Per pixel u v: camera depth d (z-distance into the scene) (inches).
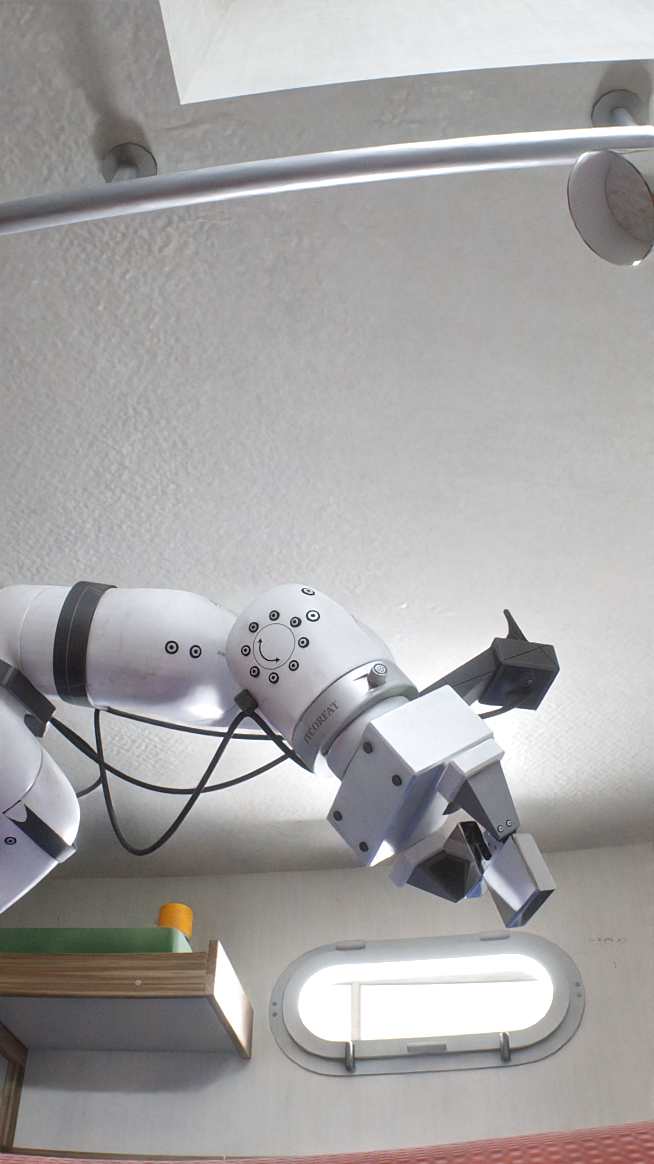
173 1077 48.63
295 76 29.26
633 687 46.33
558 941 51.91
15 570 41.41
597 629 43.70
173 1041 48.57
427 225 31.31
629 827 54.40
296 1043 49.26
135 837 55.04
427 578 41.66
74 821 27.98
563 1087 45.92
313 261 32.19
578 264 32.14
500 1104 45.74
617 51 28.18
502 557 40.87
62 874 58.06
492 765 20.46
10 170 29.82
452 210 30.95
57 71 27.71
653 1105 44.48
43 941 47.67
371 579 41.70
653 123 28.77
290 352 34.51
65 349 34.33
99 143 29.33
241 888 56.78
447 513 39.33
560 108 28.58
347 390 35.56
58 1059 49.83
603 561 41.00
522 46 29.35
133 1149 45.83
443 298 33.08
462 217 31.10
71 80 27.92
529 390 35.50
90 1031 48.06
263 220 31.20
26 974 44.81
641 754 49.84
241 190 27.49
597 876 54.47
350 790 21.93
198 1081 48.36
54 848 27.20
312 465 37.79
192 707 25.18
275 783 51.35
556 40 29.62
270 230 31.44
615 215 21.57
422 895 55.10
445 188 30.44
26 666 25.99
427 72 28.01
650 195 19.23
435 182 30.31
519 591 42.15
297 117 28.90
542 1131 44.41
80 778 51.30
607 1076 45.99
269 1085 47.87
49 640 25.54
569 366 34.80
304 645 22.53
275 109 28.72
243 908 55.79
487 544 40.40
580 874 54.73
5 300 32.97
